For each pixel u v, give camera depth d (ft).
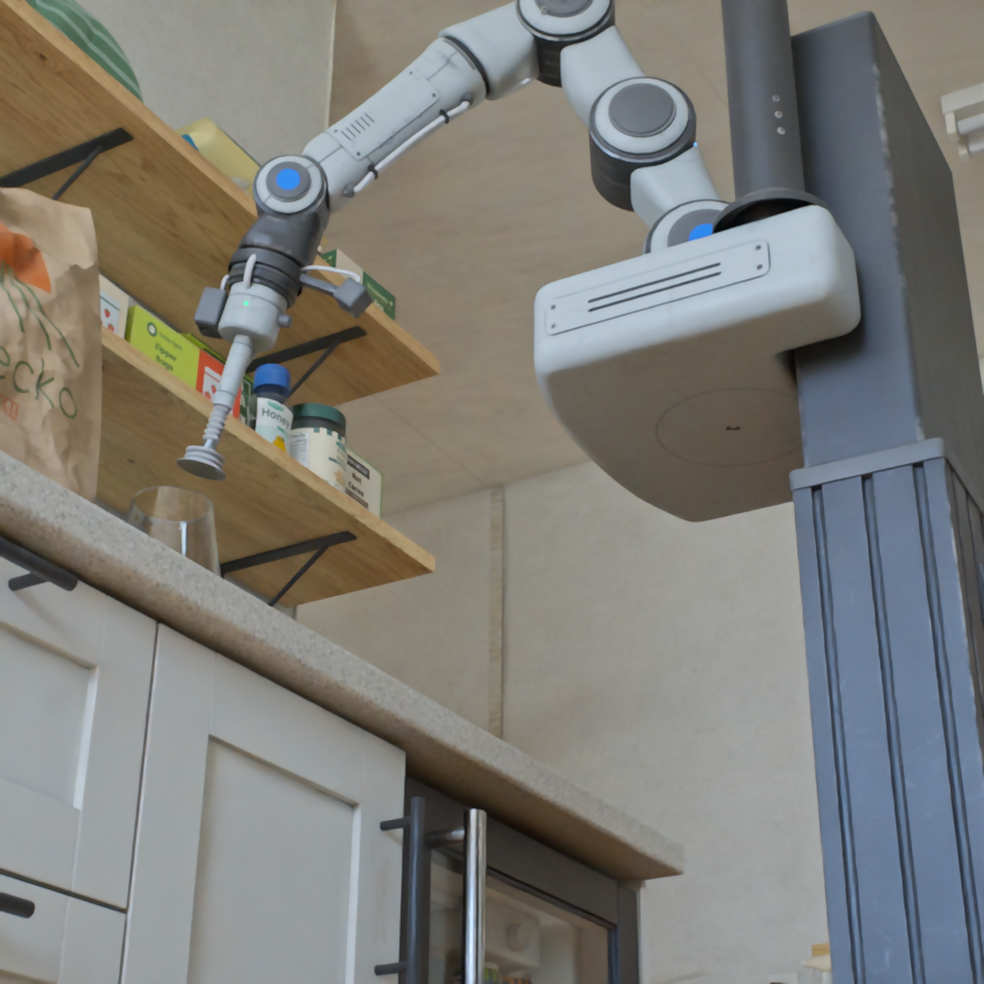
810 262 3.978
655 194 4.994
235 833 4.581
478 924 5.217
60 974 3.882
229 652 4.711
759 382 4.296
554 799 5.920
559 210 12.047
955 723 3.601
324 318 7.959
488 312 13.195
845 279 4.030
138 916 4.146
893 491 3.891
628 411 4.428
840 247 4.056
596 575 14.787
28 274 4.662
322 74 9.856
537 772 5.855
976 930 3.423
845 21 4.582
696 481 4.766
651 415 4.445
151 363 6.414
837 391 4.123
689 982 12.867
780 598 13.789
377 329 8.039
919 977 3.438
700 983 12.820
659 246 4.827
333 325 8.011
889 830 3.574
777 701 13.435
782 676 13.500
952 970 3.397
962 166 11.584
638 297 4.172
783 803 13.064
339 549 7.694
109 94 6.588
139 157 6.925
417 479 15.630
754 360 4.204
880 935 3.493
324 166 5.172
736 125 4.291
